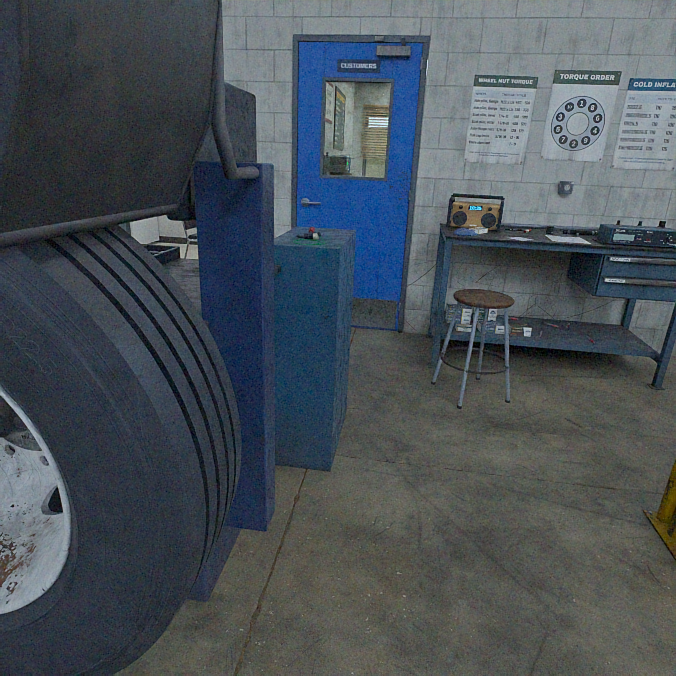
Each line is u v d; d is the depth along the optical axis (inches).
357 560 66.12
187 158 34.13
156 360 28.17
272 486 55.06
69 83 20.19
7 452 43.75
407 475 84.61
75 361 25.26
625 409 111.65
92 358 25.41
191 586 32.88
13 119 18.25
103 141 24.23
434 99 132.20
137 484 27.43
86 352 25.32
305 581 62.47
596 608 60.42
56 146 21.31
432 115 133.60
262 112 139.94
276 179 145.76
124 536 28.69
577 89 126.31
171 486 27.92
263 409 48.82
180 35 27.81
